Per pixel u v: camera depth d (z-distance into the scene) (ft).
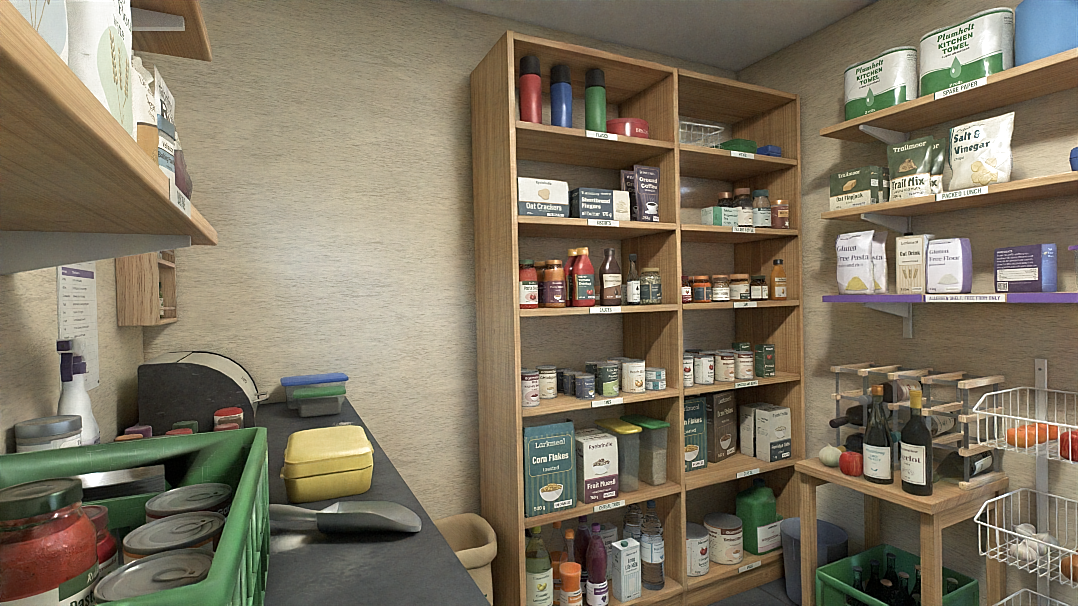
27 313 2.726
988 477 5.238
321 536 2.348
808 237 7.375
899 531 6.382
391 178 6.030
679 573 6.505
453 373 6.360
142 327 4.995
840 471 5.674
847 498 6.962
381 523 2.280
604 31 7.050
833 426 5.993
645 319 6.981
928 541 4.842
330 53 5.738
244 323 5.377
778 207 7.365
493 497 6.085
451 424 6.350
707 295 6.707
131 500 1.908
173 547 1.428
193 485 1.893
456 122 6.373
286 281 5.548
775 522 7.266
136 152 1.225
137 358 4.791
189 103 5.164
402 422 6.089
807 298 7.414
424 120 6.199
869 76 5.969
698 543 6.658
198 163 5.198
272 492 2.903
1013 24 5.277
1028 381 5.243
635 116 7.062
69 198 1.497
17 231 2.111
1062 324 5.004
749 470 6.945
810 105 7.296
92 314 3.636
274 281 5.498
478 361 6.428
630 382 6.236
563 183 5.780
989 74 4.986
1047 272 4.724
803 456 7.410
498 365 5.840
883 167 5.854
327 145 5.726
